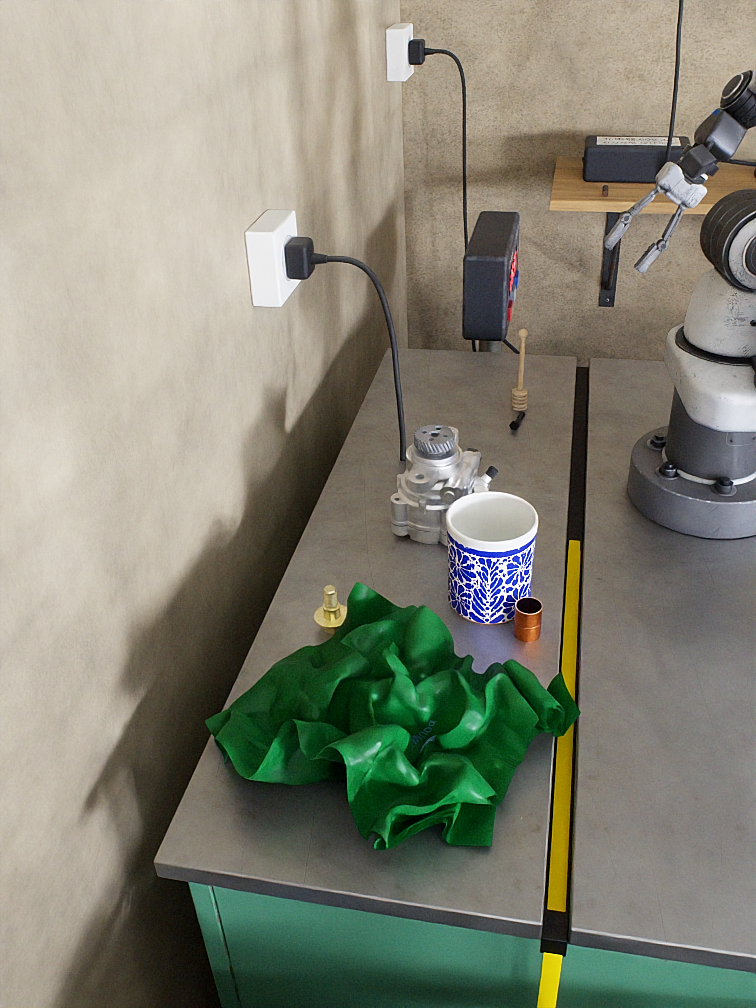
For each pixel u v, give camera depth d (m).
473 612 0.862
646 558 0.938
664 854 0.653
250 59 0.953
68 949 0.717
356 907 0.646
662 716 0.762
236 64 0.916
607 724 0.757
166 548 0.846
